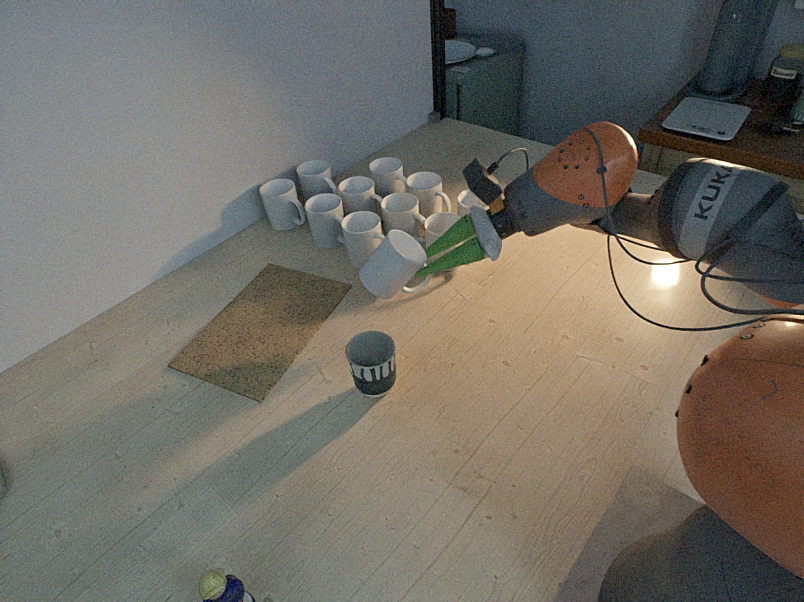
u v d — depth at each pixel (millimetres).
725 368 333
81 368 953
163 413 862
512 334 933
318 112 1280
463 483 731
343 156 1407
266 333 978
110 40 875
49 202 906
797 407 288
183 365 933
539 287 1020
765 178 646
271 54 1117
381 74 1390
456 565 651
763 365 316
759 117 1357
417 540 677
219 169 1136
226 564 673
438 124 1607
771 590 390
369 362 869
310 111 1260
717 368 340
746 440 302
